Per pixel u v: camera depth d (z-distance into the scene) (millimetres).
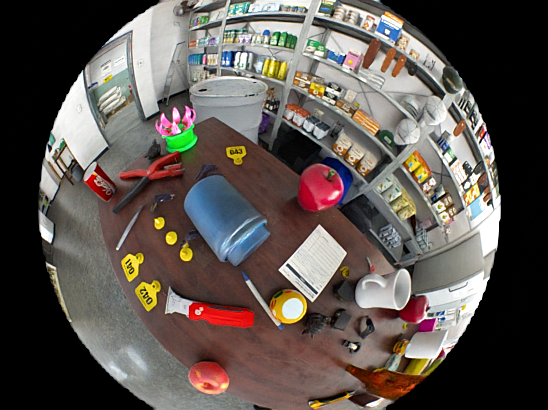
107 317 401
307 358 178
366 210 1037
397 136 668
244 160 381
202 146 380
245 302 227
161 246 237
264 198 337
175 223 266
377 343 190
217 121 453
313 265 283
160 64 1290
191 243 247
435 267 867
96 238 739
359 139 1227
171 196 278
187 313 181
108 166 1155
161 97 2026
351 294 245
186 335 166
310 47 600
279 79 1034
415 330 190
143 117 1680
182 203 290
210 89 770
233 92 769
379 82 508
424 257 1177
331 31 501
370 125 794
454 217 483
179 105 2058
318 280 269
